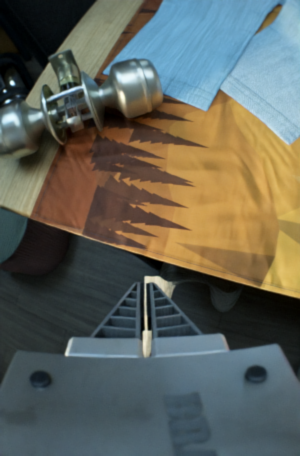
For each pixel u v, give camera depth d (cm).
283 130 25.1
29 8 30.6
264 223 23.5
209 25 30.2
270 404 5.8
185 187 25.3
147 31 31.1
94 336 10.4
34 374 6.7
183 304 101.8
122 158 27.0
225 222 24.1
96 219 25.8
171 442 5.0
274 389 6.3
